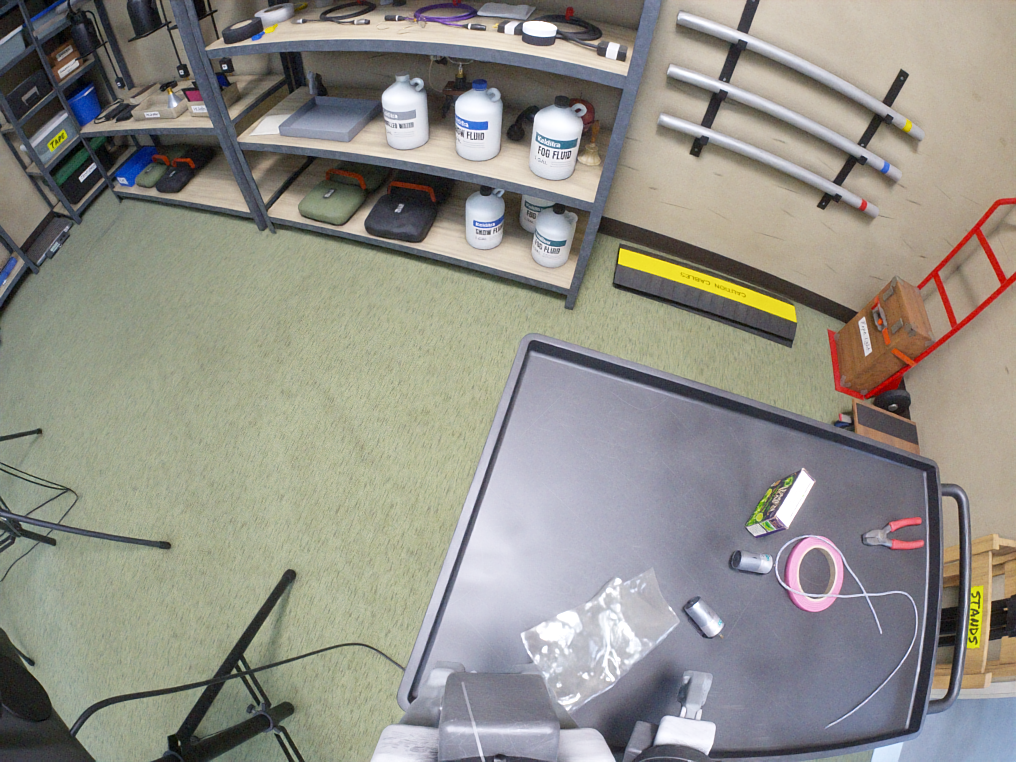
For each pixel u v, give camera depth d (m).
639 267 1.748
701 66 1.155
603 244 1.925
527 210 1.669
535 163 1.262
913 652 0.371
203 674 0.924
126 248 1.800
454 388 1.517
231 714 0.872
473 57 0.942
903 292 1.286
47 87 1.250
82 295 1.624
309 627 1.071
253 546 1.176
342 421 1.425
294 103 1.535
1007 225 0.909
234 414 1.398
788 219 1.522
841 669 0.379
